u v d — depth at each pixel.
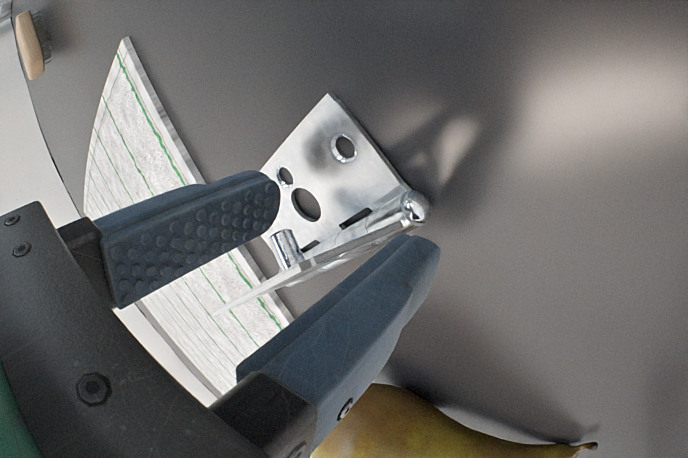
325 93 0.097
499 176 0.083
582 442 0.120
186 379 0.645
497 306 0.106
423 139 0.089
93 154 0.248
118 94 0.161
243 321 0.226
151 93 0.143
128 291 0.070
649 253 0.067
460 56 0.071
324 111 0.099
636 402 0.090
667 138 0.051
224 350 0.311
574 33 0.053
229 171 0.144
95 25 0.147
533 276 0.093
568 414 0.115
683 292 0.063
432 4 0.067
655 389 0.082
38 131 0.459
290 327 0.054
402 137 0.092
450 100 0.079
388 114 0.090
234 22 0.098
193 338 0.373
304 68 0.095
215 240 0.092
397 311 0.061
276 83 0.104
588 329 0.090
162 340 0.610
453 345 0.129
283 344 0.051
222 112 0.126
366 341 0.054
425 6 0.068
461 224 0.097
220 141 0.136
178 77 0.129
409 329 0.138
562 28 0.054
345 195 0.112
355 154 0.101
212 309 0.253
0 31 0.338
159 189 0.189
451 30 0.068
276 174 0.126
